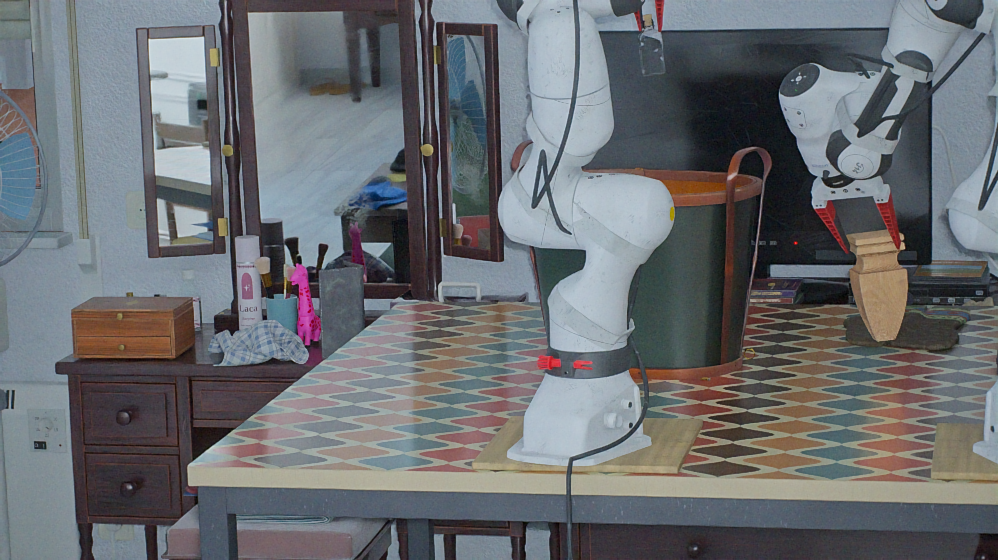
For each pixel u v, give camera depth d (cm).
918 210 496.8
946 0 343.0
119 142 556.1
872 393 390.8
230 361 506.7
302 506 355.7
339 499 354.4
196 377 515.6
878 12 516.2
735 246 403.7
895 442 358.8
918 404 382.3
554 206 349.5
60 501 565.7
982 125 515.8
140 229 558.6
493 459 351.0
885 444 357.8
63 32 554.4
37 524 567.9
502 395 397.0
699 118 502.7
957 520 337.4
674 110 503.5
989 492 334.9
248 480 355.5
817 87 379.5
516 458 350.1
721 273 402.3
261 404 512.9
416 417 383.4
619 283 352.3
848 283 520.1
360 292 514.1
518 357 426.2
